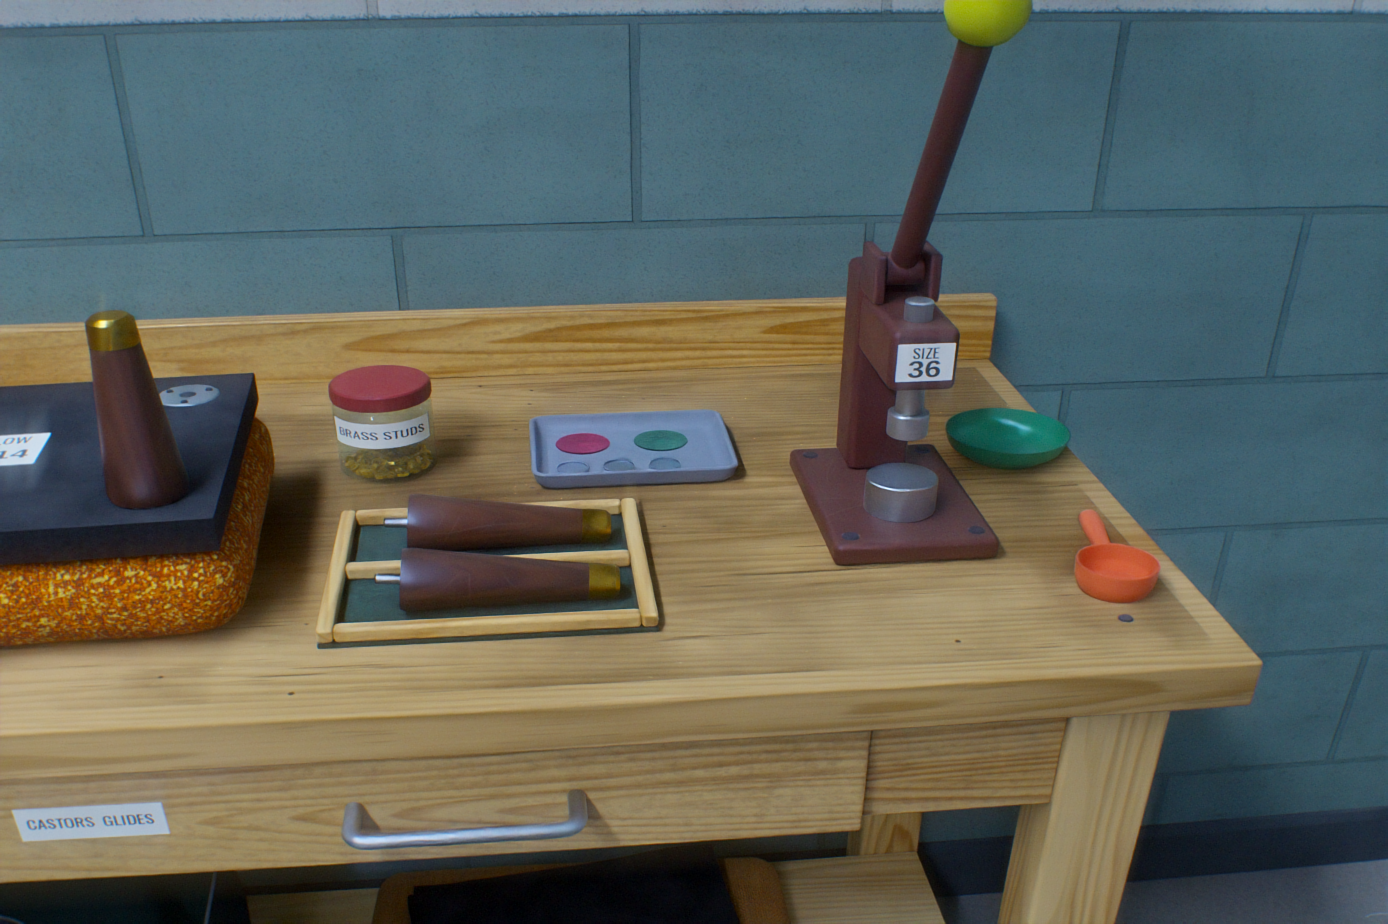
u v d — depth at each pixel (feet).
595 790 2.813
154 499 2.644
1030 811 3.191
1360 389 4.616
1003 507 3.347
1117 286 4.316
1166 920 5.550
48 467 2.826
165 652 2.751
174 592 2.668
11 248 3.887
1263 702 5.345
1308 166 4.164
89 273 3.951
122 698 2.604
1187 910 5.601
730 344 4.157
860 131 3.966
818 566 3.080
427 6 3.659
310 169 3.859
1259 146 4.113
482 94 3.799
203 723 2.536
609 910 4.428
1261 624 5.128
